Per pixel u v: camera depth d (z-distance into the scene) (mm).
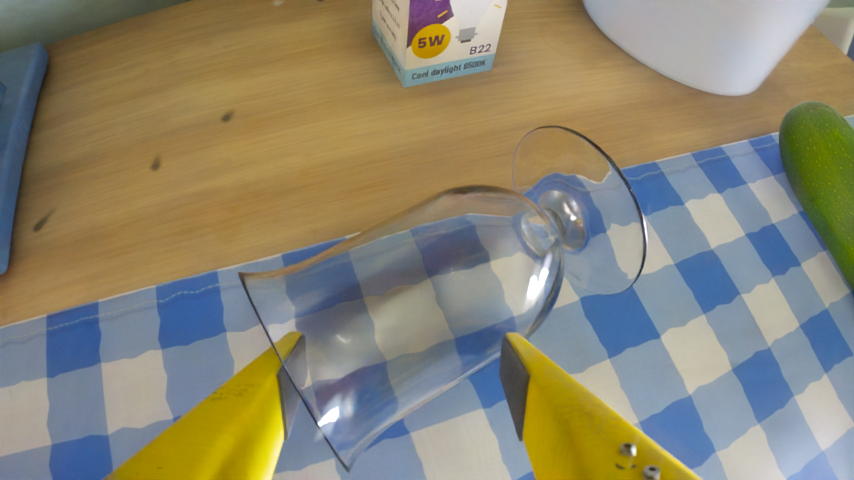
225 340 180
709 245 222
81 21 279
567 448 82
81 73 255
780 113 290
